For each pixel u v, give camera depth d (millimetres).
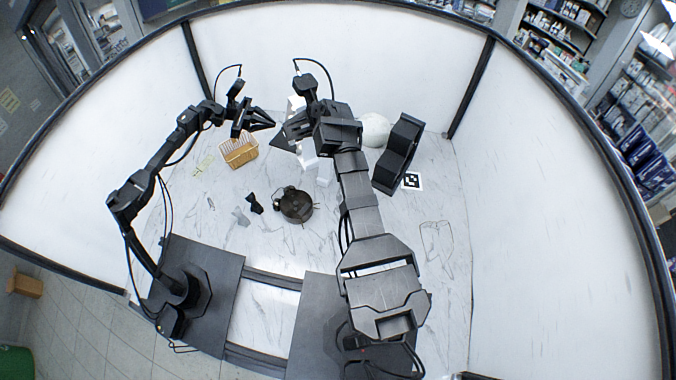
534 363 250
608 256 163
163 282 437
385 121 939
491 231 629
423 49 726
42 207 230
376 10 622
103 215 495
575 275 237
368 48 779
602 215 193
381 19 652
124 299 1083
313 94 443
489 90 668
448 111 958
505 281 488
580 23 784
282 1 619
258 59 875
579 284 218
